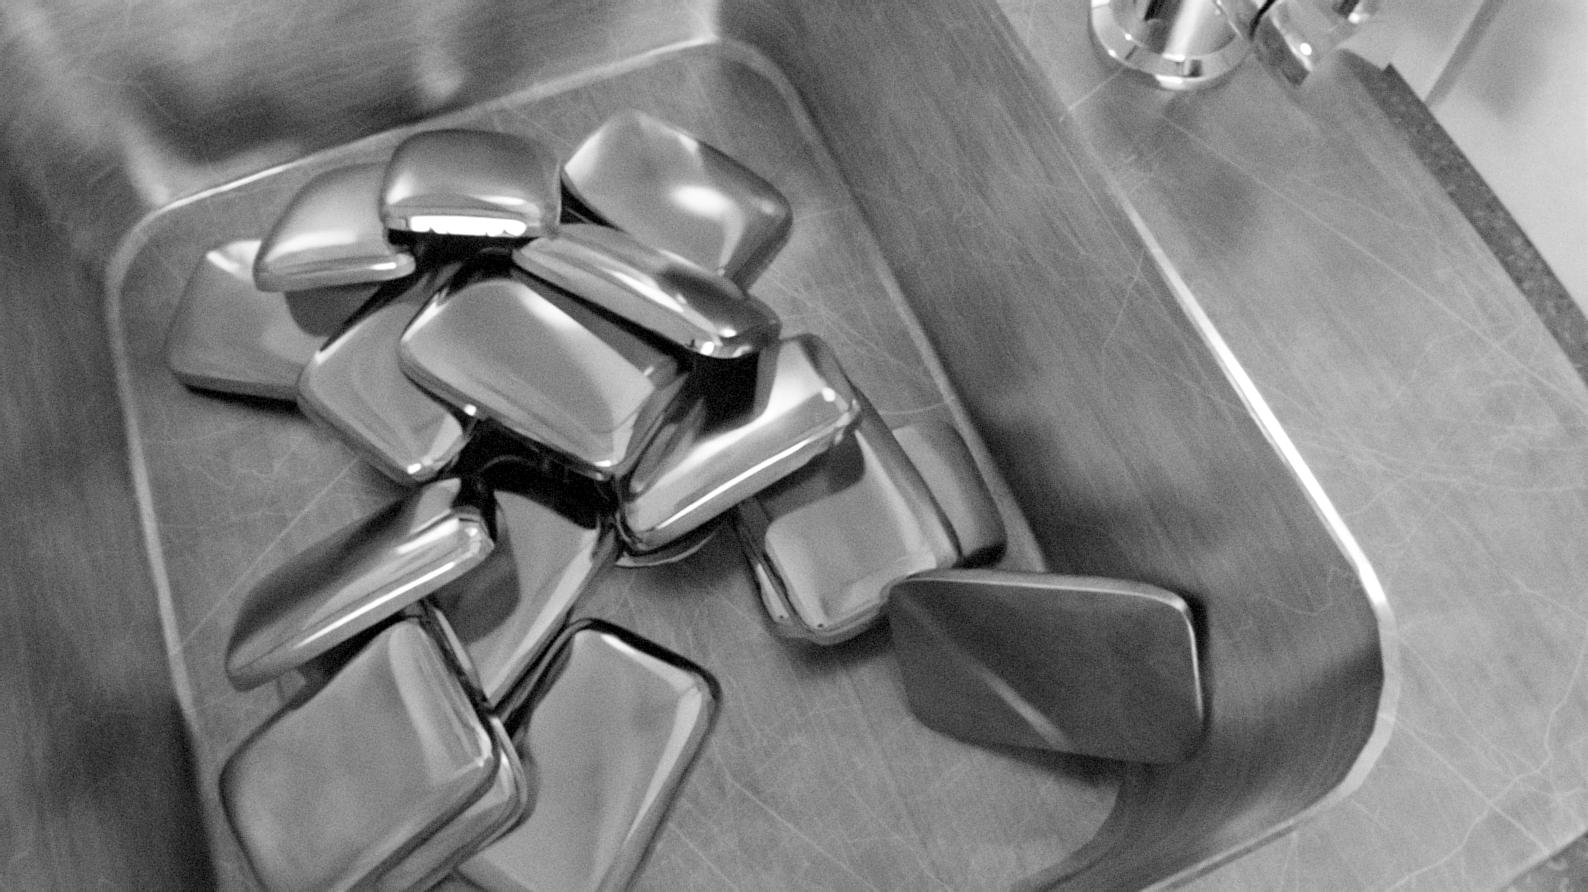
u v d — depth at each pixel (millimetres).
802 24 564
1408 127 380
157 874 394
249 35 513
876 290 553
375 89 564
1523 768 289
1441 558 313
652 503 457
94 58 487
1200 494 373
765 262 560
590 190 556
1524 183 355
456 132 544
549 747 443
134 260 557
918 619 438
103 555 452
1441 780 288
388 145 587
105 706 407
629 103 600
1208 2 356
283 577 451
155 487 506
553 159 544
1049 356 437
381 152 585
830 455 476
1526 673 300
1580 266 344
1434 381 337
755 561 481
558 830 430
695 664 465
